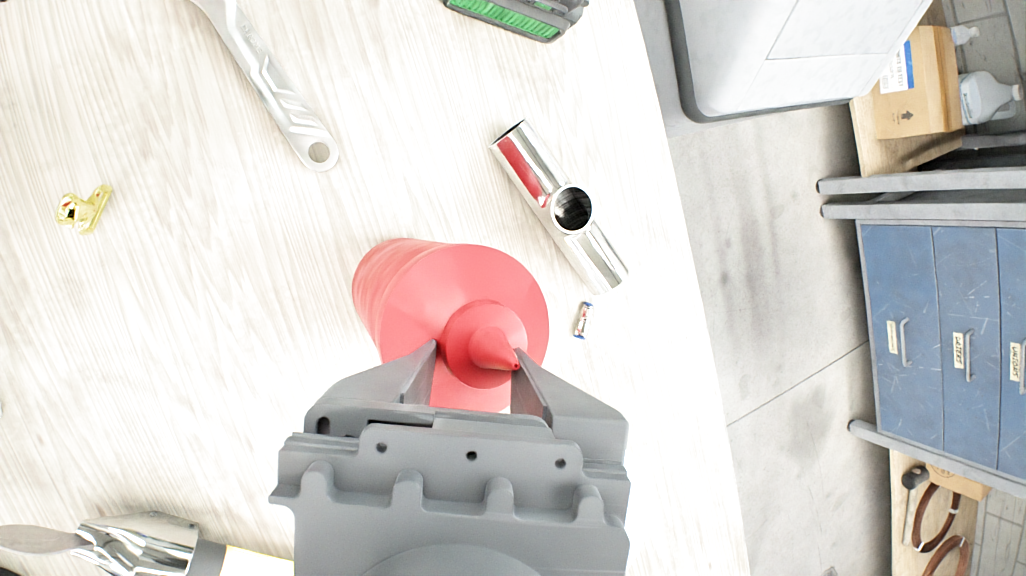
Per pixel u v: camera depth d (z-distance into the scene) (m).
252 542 0.384
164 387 0.354
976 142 1.572
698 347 0.507
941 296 1.334
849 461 1.822
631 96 0.455
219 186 0.354
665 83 0.731
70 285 0.327
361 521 0.109
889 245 1.442
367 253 0.384
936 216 1.281
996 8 1.387
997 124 1.536
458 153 0.409
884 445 1.656
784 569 1.764
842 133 1.642
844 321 1.727
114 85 0.324
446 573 0.100
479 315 0.205
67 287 0.326
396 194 0.396
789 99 0.698
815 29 0.597
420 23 0.389
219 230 0.357
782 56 0.618
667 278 0.487
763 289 1.580
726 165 1.486
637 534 0.439
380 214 0.393
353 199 0.385
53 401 0.329
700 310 0.504
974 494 1.553
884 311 1.523
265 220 0.367
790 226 1.595
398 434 0.113
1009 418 1.220
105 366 0.339
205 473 0.368
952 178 1.209
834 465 1.793
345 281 0.389
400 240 0.356
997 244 1.155
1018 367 1.168
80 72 0.316
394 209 0.396
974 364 1.290
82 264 0.329
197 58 0.340
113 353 0.340
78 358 0.333
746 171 1.513
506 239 0.429
